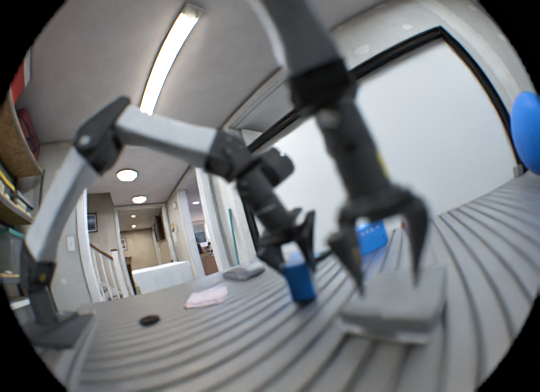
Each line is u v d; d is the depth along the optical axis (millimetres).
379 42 620
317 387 79
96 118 163
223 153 269
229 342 190
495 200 186
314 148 758
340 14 656
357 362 94
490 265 78
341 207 169
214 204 1820
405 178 501
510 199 123
